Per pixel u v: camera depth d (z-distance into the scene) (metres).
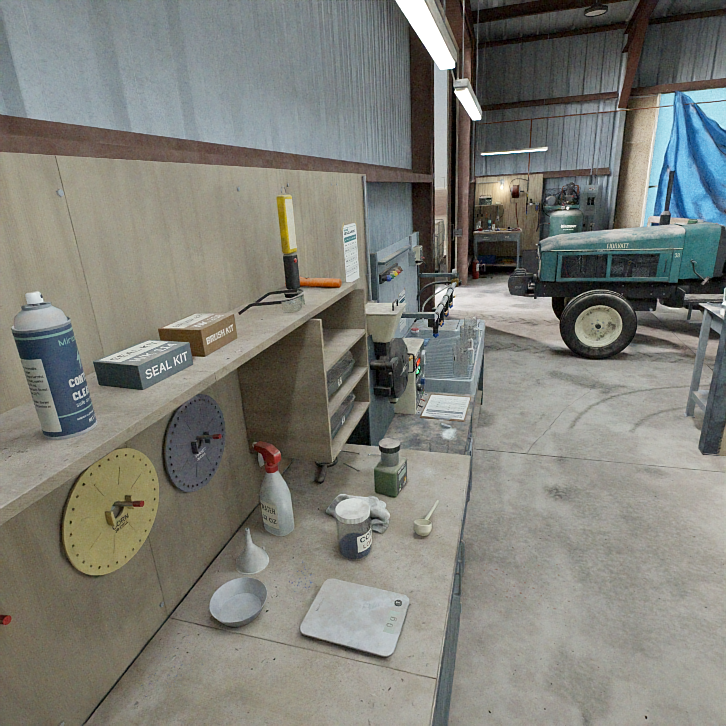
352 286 1.636
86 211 0.888
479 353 3.447
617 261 5.139
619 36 8.993
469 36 8.093
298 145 2.280
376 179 2.863
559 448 3.516
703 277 4.988
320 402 1.368
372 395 2.088
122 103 1.263
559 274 5.339
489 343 5.924
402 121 4.348
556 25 9.095
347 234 2.327
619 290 5.312
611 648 2.004
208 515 1.305
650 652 1.978
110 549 0.962
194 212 1.190
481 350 3.714
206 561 1.306
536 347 5.683
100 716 0.945
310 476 1.705
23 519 0.797
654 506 2.844
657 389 4.387
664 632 2.061
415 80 4.618
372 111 3.436
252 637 1.095
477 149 9.469
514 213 10.288
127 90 1.266
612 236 5.094
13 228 0.760
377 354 2.084
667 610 2.164
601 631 2.082
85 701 0.937
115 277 0.960
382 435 2.295
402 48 4.251
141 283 1.029
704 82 8.713
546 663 1.958
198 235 1.209
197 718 0.931
